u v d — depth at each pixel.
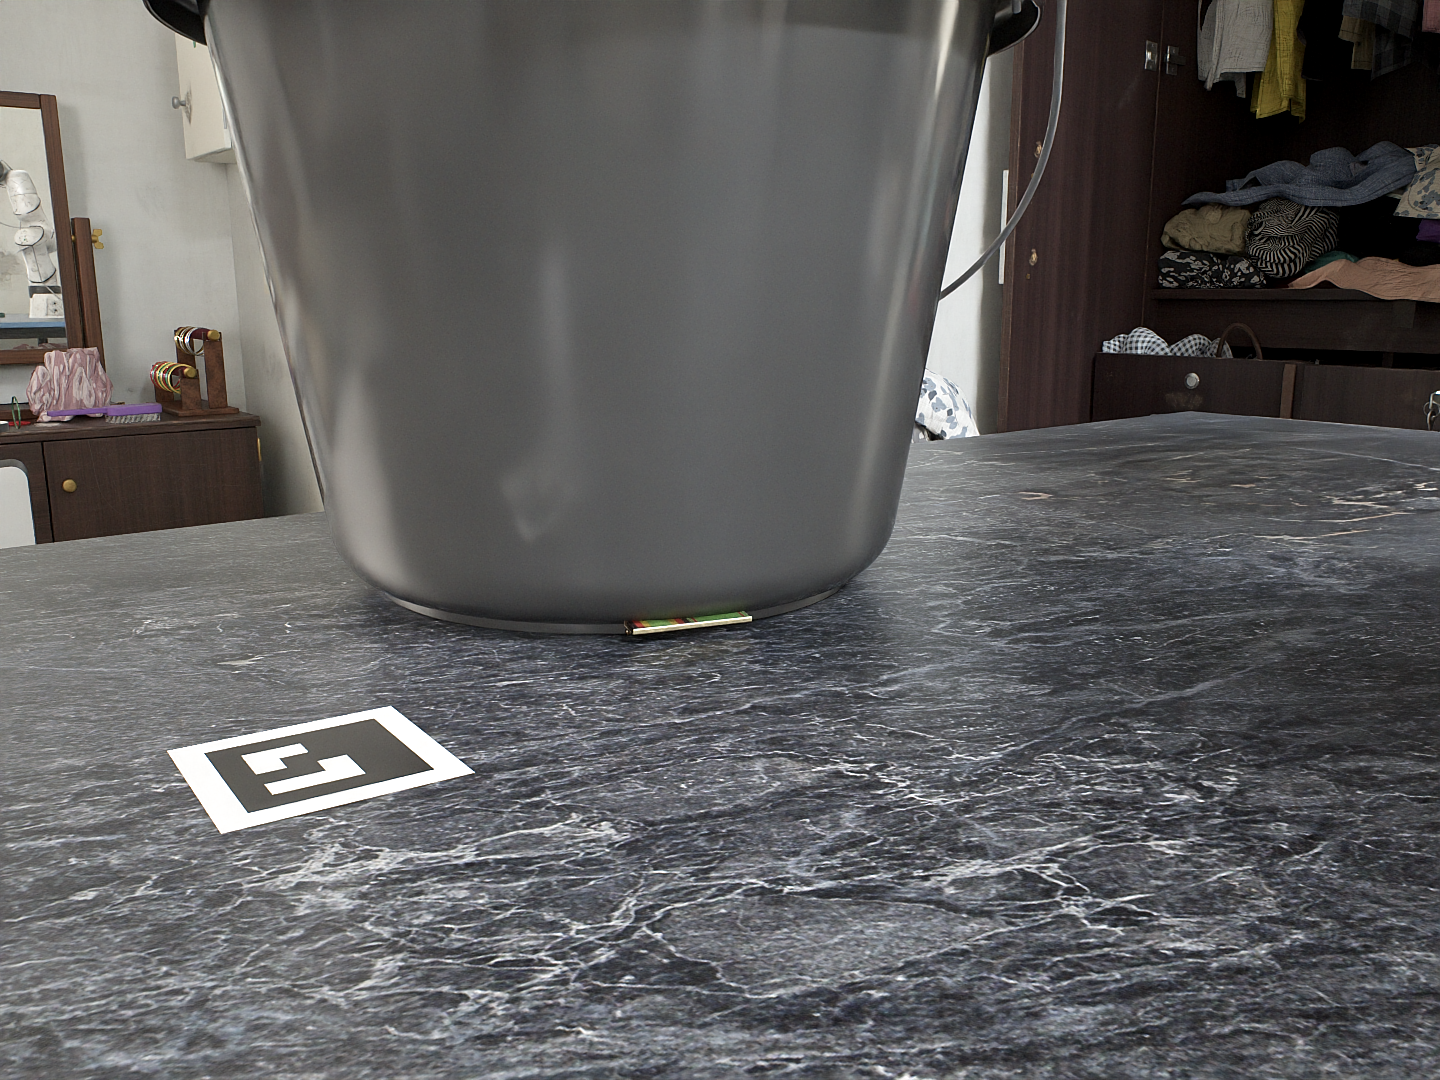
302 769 0.322
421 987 0.222
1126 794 0.306
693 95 0.370
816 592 0.473
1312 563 0.559
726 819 0.292
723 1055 0.202
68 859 0.272
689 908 0.250
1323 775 0.317
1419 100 2.280
